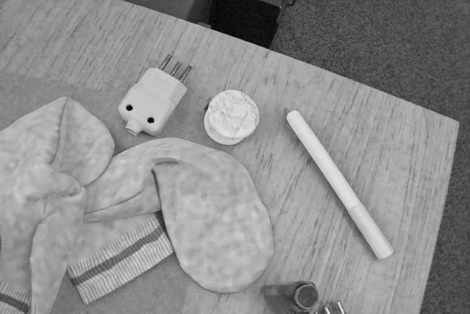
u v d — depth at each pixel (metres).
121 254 0.358
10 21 0.407
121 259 0.357
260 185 0.395
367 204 0.401
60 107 0.371
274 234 0.386
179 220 0.364
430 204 0.408
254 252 0.373
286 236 0.386
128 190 0.342
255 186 0.394
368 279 0.385
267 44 1.202
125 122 0.392
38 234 0.324
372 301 0.380
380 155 0.414
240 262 0.370
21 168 0.335
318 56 1.271
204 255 0.366
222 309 0.366
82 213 0.343
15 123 0.364
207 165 0.359
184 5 0.746
